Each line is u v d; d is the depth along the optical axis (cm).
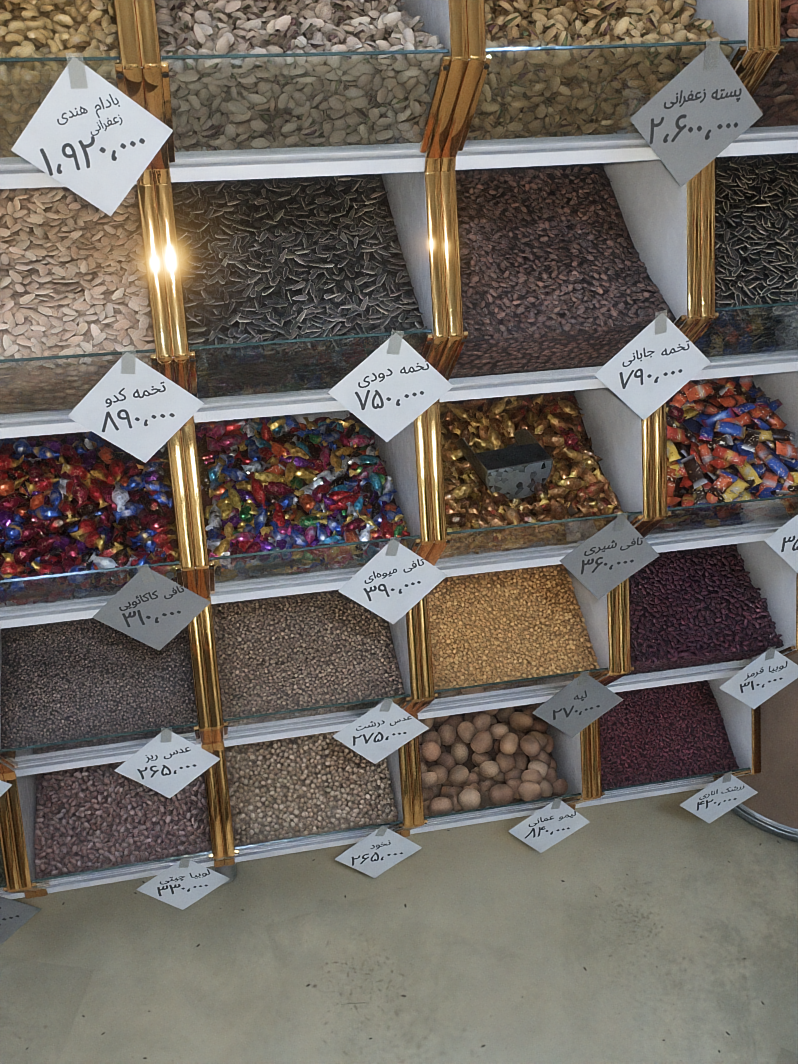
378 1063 171.0
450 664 166.2
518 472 149.0
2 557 144.1
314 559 146.7
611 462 155.5
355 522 147.0
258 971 181.9
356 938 187.1
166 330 116.8
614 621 163.1
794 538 155.4
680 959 186.4
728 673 183.5
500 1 112.4
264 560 143.0
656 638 173.1
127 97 101.1
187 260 128.2
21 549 141.9
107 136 102.8
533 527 149.2
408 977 182.0
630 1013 178.7
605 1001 180.1
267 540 145.6
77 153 103.2
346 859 180.1
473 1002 179.1
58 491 147.7
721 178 150.4
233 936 186.6
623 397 133.9
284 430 166.1
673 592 176.9
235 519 148.4
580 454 156.1
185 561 135.2
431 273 121.4
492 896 194.2
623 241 140.3
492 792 182.7
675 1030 176.9
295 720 164.1
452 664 165.5
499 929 189.3
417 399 128.0
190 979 180.5
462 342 125.4
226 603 171.4
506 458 149.6
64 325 122.2
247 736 168.6
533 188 144.5
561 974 183.4
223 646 165.6
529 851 201.7
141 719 157.2
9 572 140.2
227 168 114.6
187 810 178.8
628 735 193.0
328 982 180.9
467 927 189.4
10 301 121.8
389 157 117.9
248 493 152.1
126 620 139.3
